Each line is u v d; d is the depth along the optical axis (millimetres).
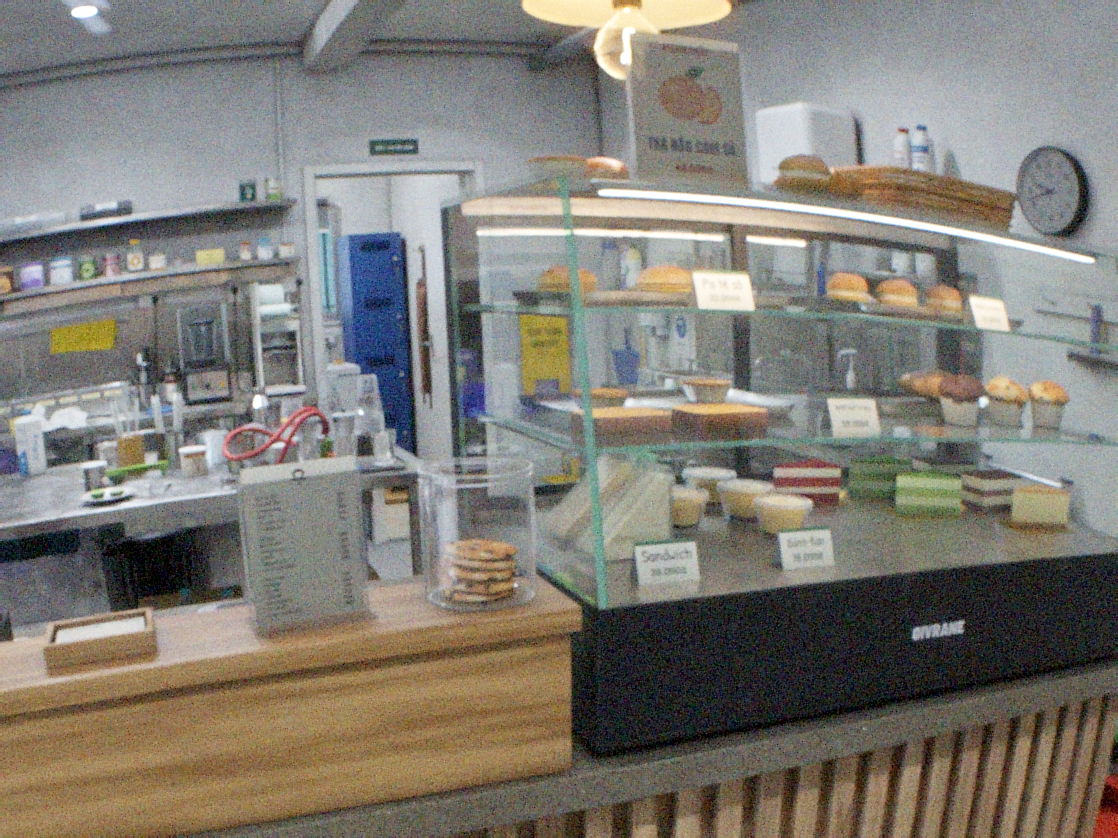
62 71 4237
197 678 928
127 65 4327
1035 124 2367
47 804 939
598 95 5084
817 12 3144
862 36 2961
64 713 914
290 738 987
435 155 5004
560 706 1057
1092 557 1222
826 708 1164
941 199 1190
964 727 1219
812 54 3270
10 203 4472
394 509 6577
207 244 4869
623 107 4855
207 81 4518
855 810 1291
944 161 2810
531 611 1004
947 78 2647
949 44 2579
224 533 4868
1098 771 1411
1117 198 2172
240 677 940
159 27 3875
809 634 1120
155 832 982
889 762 1252
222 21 3940
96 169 4542
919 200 1187
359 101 4780
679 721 1110
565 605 1017
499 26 4436
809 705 1155
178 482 2918
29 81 4212
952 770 1324
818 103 3349
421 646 979
